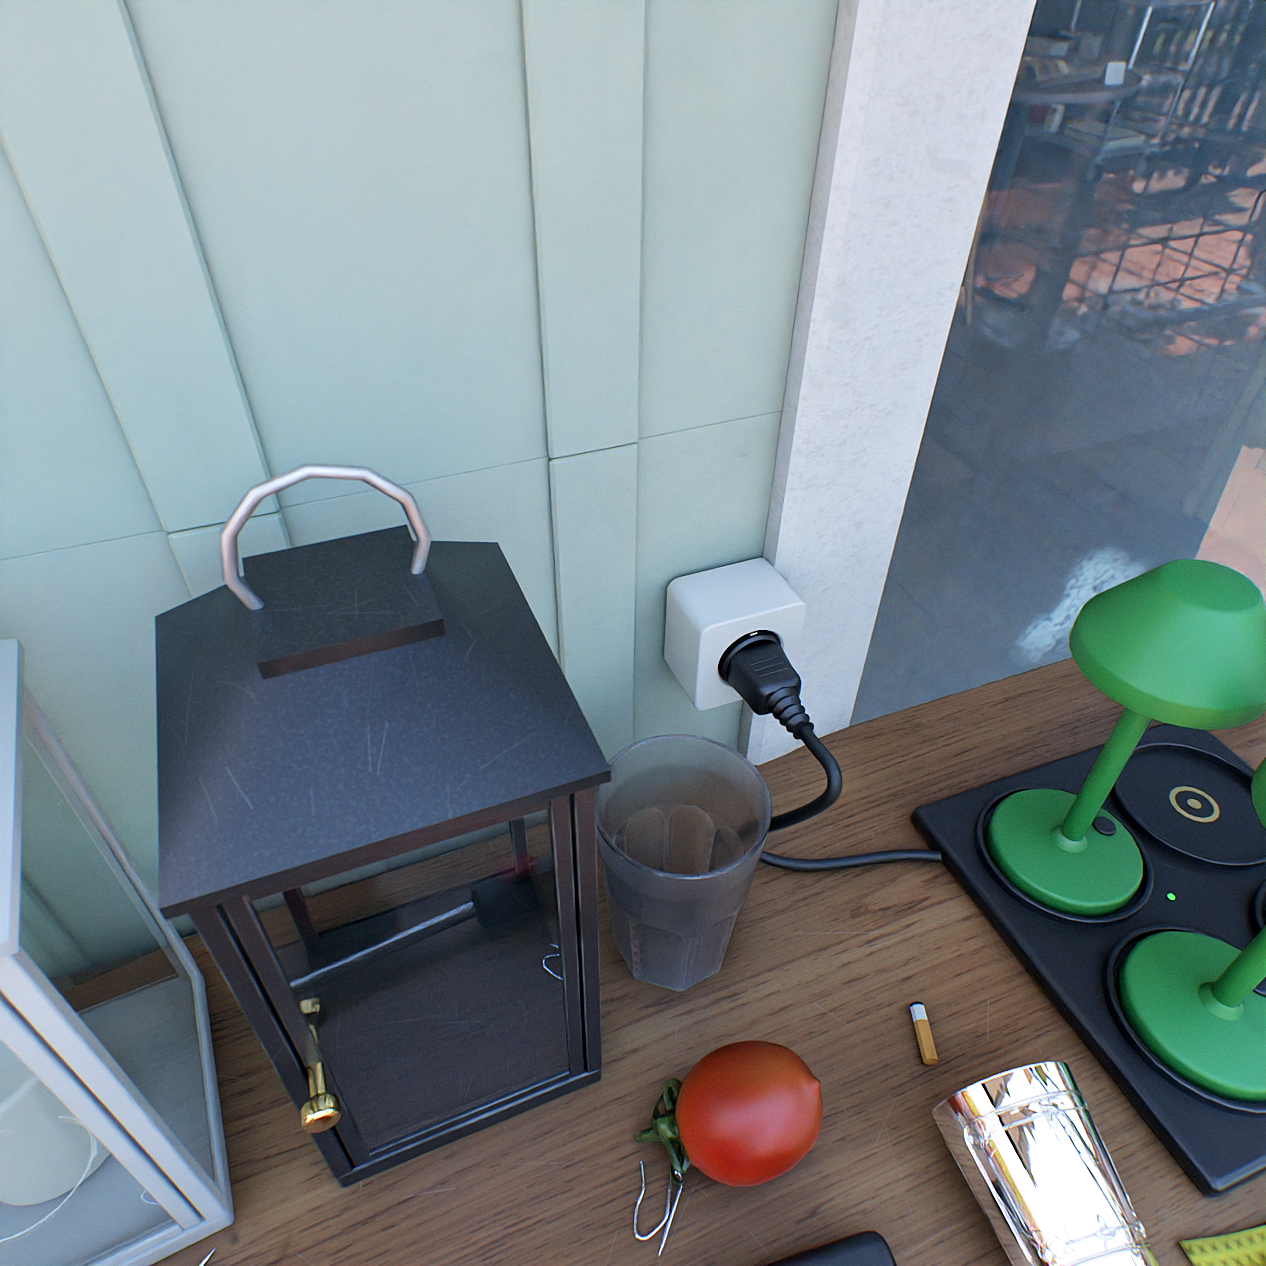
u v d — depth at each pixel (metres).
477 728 0.289
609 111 0.334
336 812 0.275
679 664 0.510
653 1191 0.426
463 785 0.286
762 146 0.369
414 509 0.287
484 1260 0.406
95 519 0.362
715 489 0.473
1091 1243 0.367
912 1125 0.449
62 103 0.277
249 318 0.337
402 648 0.286
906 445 0.493
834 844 0.571
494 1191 0.426
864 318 0.422
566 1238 0.412
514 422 0.404
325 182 0.319
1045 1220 0.376
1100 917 0.513
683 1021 0.486
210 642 0.311
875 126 0.364
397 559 0.308
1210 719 0.408
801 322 0.421
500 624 0.327
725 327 0.414
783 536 0.493
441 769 0.284
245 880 0.266
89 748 0.428
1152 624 0.413
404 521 0.415
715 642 0.475
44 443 0.338
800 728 0.452
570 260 0.363
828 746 0.633
